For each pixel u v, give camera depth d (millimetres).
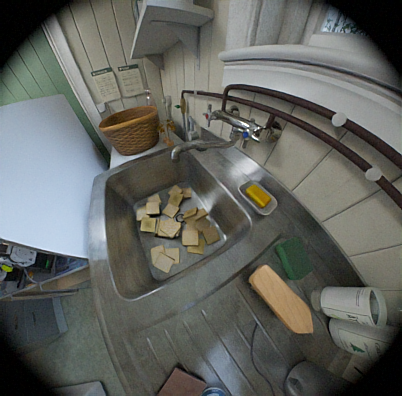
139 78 516
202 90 342
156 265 373
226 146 292
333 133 117
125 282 219
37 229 160
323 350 88
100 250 219
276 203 280
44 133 211
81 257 283
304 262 184
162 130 489
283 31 93
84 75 331
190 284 194
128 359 101
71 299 648
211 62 236
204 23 148
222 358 116
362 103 56
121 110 630
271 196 295
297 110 151
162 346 127
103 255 214
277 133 210
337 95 78
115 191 413
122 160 515
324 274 181
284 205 277
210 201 473
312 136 153
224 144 285
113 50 311
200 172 445
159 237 464
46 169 222
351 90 59
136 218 513
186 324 154
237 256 226
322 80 82
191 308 172
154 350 121
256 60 140
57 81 262
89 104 466
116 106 588
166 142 567
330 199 165
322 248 198
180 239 462
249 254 227
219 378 92
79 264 336
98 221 264
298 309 125
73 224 300
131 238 378
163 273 382
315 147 157
